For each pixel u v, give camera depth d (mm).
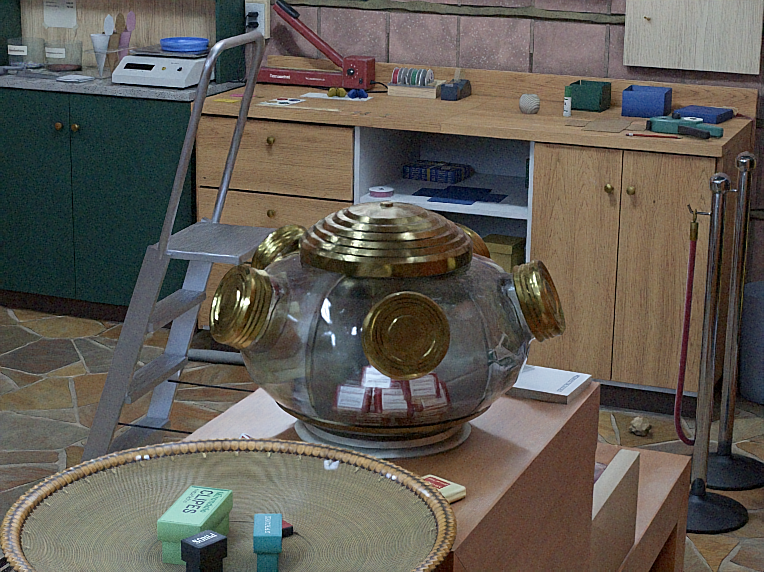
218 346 5824
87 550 1764
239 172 5543
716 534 4350
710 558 4199
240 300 2055
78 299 6125
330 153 5398
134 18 6172
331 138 5383
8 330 6028
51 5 6350
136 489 1912
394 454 2114
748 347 5337
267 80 5931
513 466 2102
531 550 2175
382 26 5887
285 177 5482
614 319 5177
